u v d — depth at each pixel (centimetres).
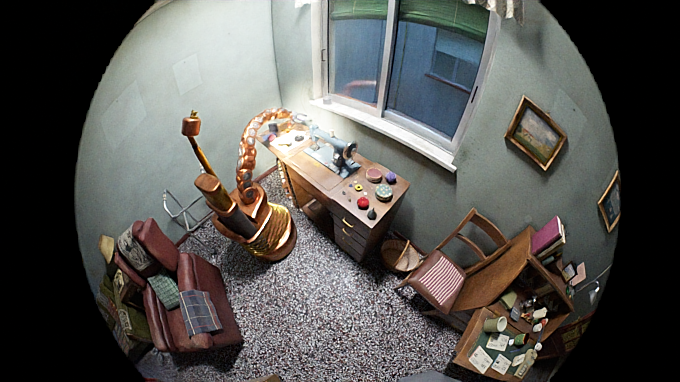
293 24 85.7
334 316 121.2
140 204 79.6
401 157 110.7
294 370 85.4
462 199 92.9
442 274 100.2
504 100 44.4
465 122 76.1
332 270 147.5
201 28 49.3
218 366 67.7
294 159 125.0
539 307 45.4
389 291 135.8
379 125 106.9
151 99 53.1
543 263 42.1
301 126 157.0
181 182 120.4
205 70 83.1
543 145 37.9
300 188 161.0
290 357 93.4
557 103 21.2
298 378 80.4
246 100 137.0
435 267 103.7
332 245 163.1
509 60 30.3
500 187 68.6
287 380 77.3
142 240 46.5
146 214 89.3
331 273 145.7
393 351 100.1
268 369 81.6
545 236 42.0
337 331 112.8
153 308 48.0
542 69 18.8
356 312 124.0
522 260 51.6
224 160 155.4
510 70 33.2
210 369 61.1
